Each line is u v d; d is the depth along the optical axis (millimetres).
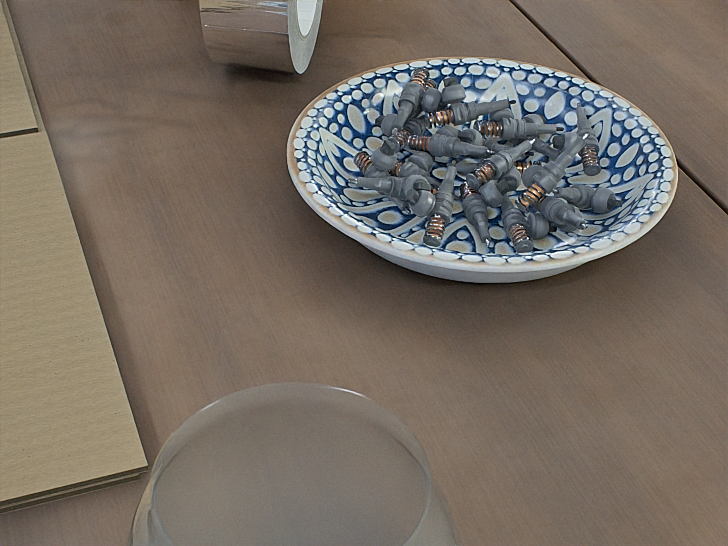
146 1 824
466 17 815
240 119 706
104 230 619
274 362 544
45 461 484
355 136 671
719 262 608
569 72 758
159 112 711
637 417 521
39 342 540
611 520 476
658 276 598
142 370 538
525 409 523
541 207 597
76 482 476
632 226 579
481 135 651
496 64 702
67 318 553
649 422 519
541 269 556
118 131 694
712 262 608
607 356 551
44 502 477
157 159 671
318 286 587
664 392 533
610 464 499
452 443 507
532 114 677
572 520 475
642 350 555
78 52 766
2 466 482
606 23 812
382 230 576
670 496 486
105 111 710
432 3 830
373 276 594
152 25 797
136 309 571
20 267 582
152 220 626
